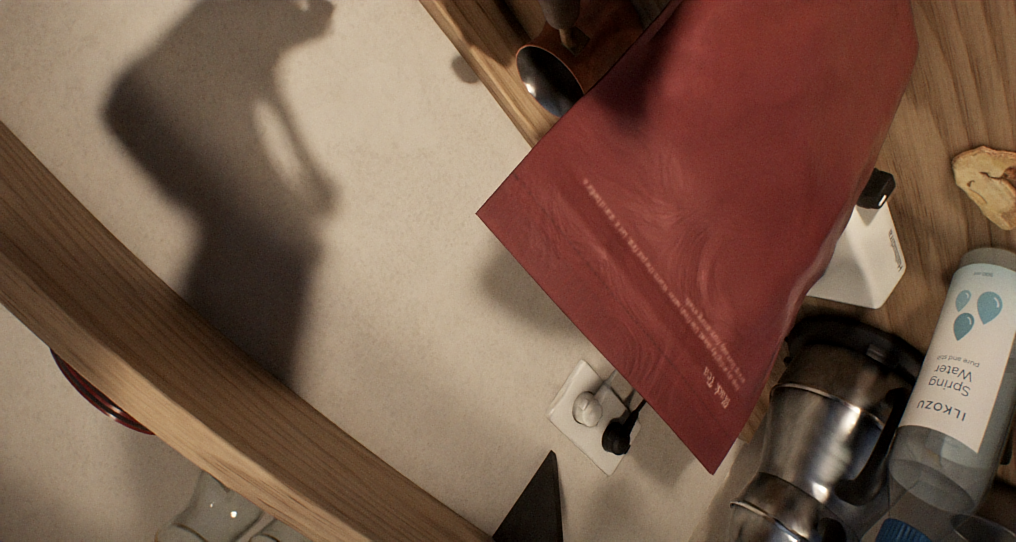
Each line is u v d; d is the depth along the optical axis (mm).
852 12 187
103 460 385
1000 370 235
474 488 577
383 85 466
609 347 193
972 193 257
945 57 221
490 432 577
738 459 821
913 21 210
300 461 335
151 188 382
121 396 237
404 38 469
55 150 338
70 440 369
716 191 181
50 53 324
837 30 183
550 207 174
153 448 407
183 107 386
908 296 372
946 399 246
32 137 327
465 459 566
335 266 469
